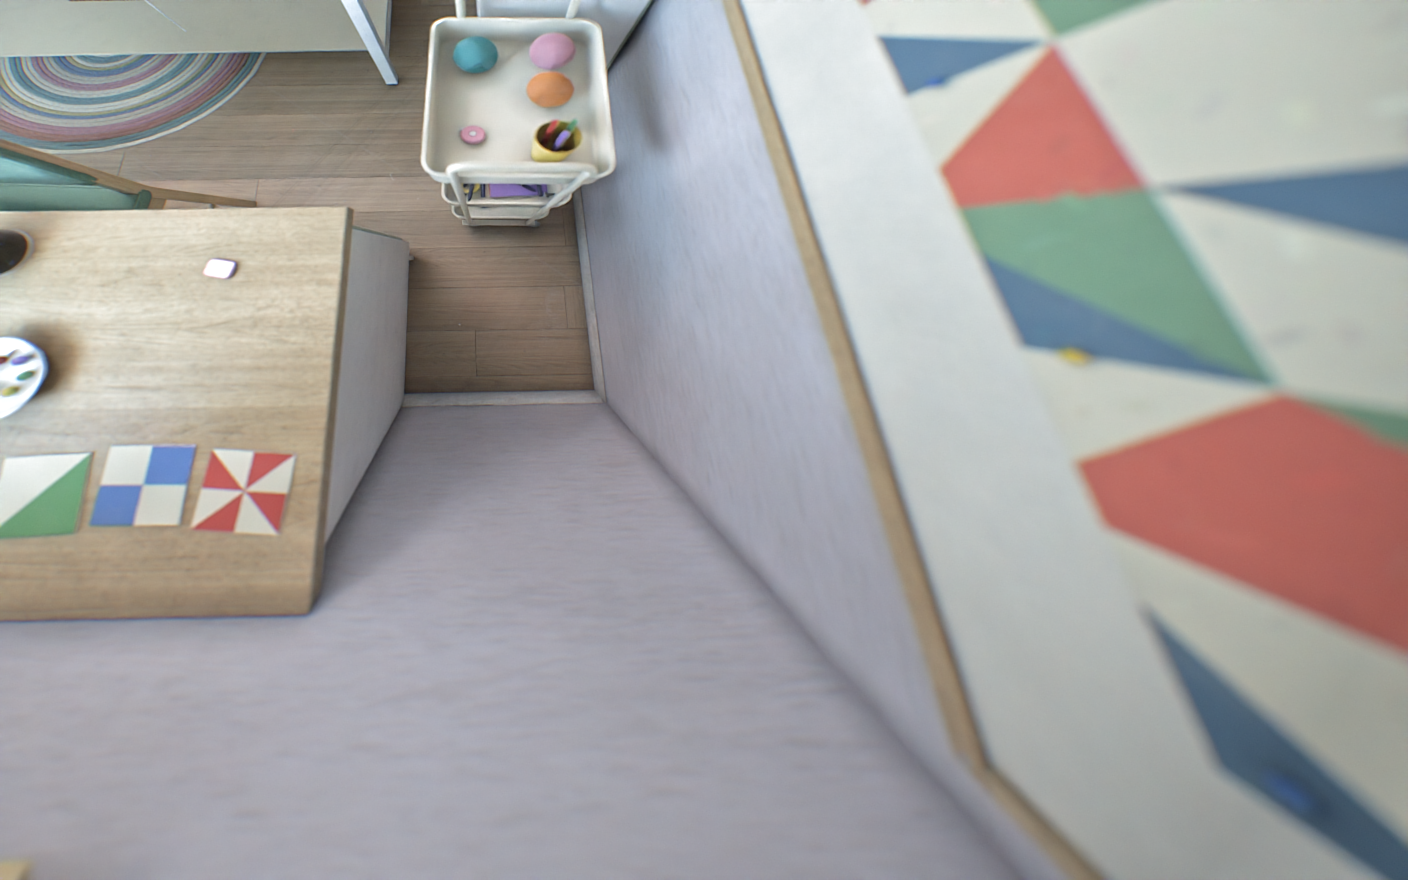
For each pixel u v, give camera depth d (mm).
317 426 518
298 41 1350
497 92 713
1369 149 142
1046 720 231
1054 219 221
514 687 375
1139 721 197
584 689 372
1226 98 169
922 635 289
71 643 426
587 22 684
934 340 282
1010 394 242
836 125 355
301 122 1500
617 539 569
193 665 401
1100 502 207
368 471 764
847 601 374
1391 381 140
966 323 263
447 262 1316
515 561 531
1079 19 210
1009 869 260
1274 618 162
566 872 262
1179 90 180
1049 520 227
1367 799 146
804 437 420
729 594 474
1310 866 157
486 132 685
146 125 1491
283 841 278
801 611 430
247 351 550
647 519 611
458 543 566
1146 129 190
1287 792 157
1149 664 194
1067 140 215
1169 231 184
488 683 379
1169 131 183
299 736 339
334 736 339
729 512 554
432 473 753
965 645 269
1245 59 165
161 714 357
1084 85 209
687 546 553
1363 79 143
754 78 448
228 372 541
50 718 356
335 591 488
